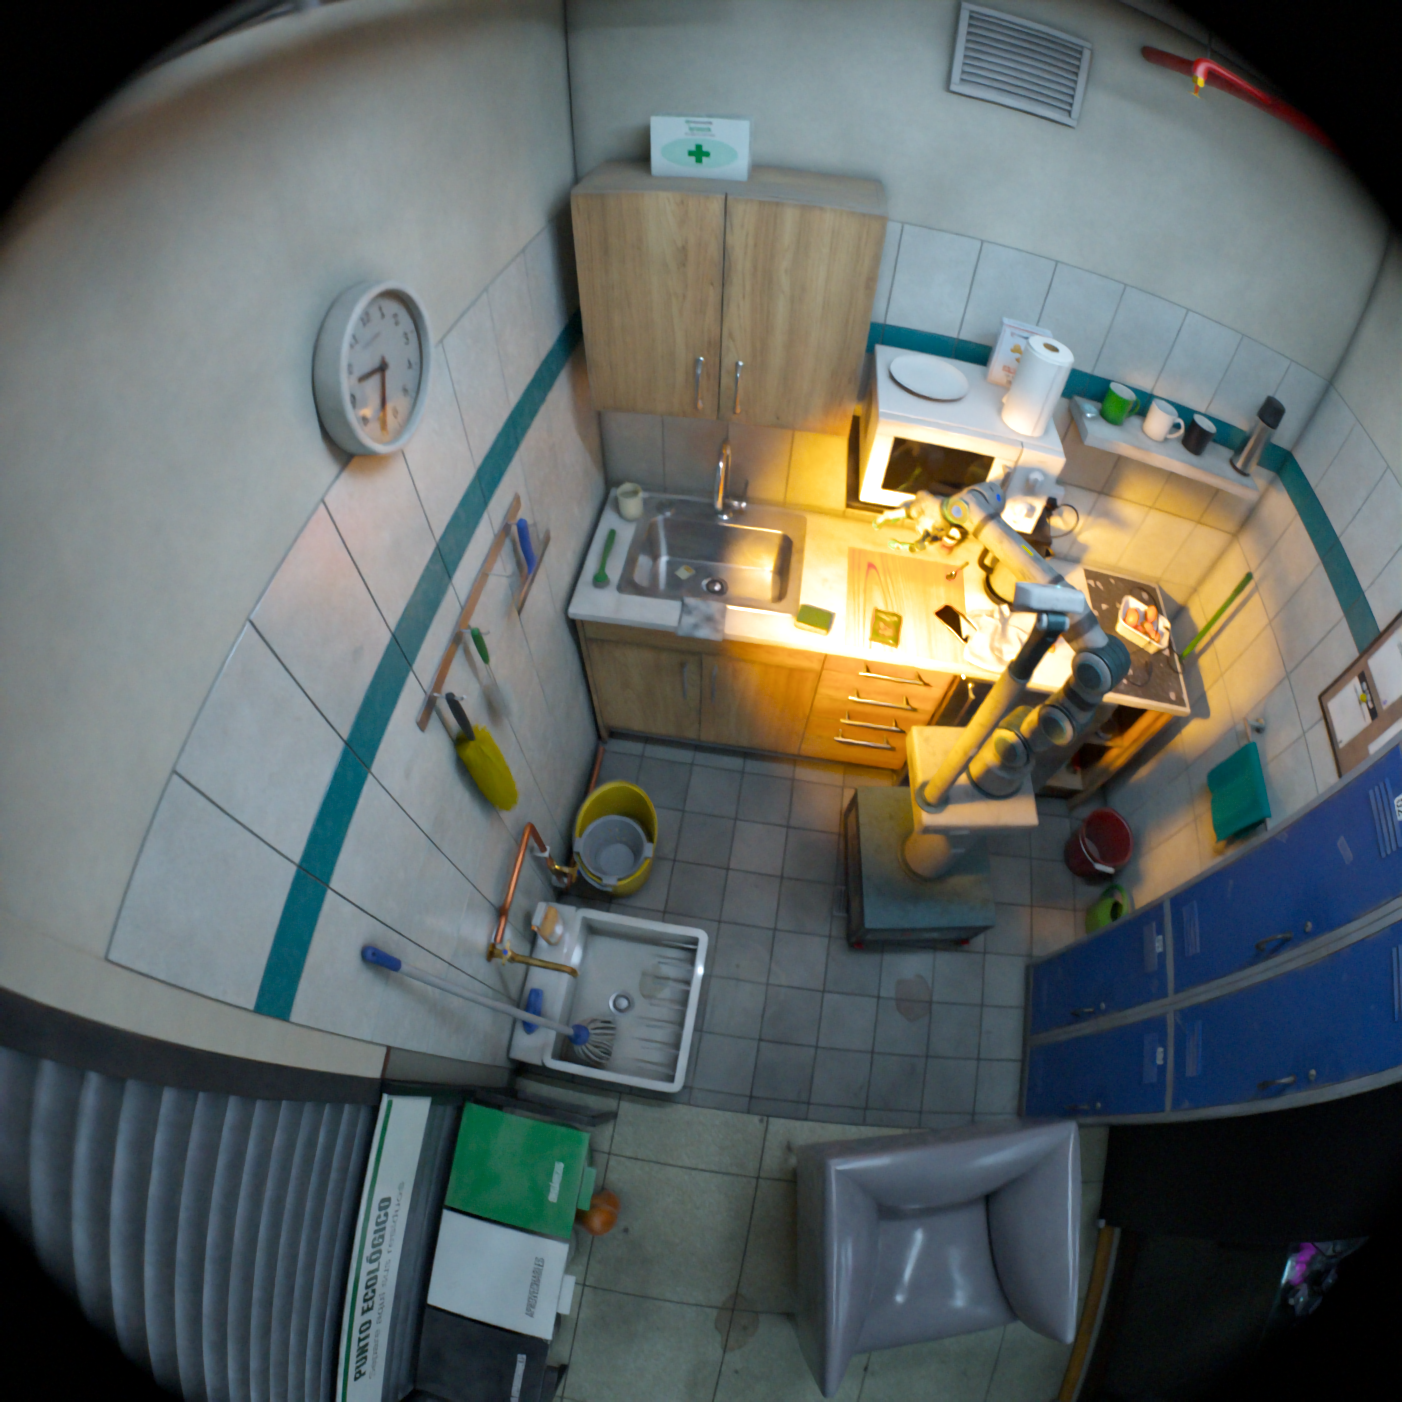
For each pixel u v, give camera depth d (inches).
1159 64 26.88
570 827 98.41
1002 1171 54.06
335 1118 38.39
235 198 18.07
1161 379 57.83
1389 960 26.60
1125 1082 56.67
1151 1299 52.76
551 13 35.03
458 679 52.89
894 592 80.12
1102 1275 64.47
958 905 83.79
